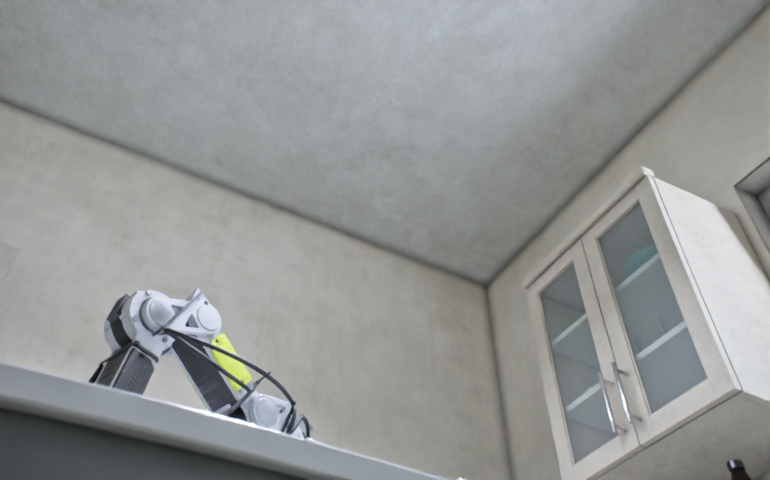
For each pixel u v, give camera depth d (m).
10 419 0.415
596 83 2.572
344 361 2.653
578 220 2.859
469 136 2.739
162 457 0.439
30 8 2.426
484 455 2.691
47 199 2.497
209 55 2.521
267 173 2.887
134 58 2.539
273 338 2.566
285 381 2.475
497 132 2.724
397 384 2.705
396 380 2.715
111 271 2.430
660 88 2.585
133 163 2.785
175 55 2.525
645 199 2.038
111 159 2.746
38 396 0.419
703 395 1.641
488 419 2.815
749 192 2.232
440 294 3.151
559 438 2.021
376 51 2.493
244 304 2.601
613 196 2.153
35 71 2.590
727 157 2.277
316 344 2.641
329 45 2.481
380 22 2.418
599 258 2.129
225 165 2.863
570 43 2.464
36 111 2.708
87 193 2.592
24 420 0.418
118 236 2.534
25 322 2.184
